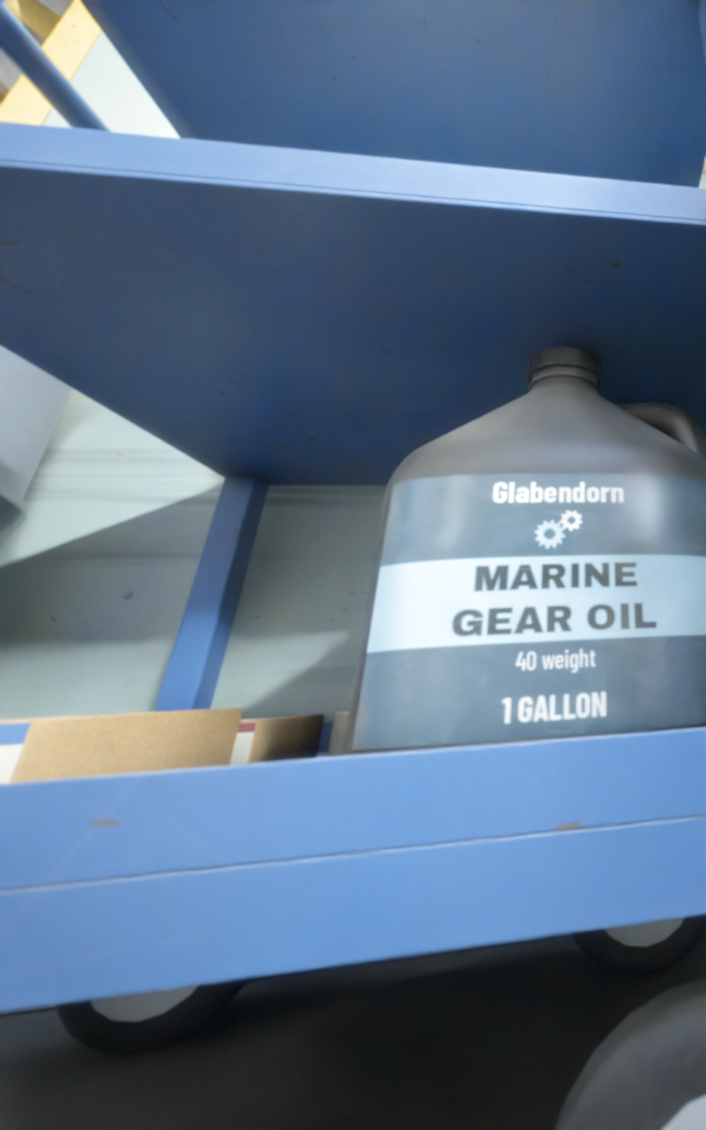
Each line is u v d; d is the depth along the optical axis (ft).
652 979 1.457
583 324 1.277
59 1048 1.318
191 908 0.516
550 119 1.786
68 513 2.024
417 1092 1.094
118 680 1.834
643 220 1.002
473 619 0.863
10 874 0.506
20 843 0.516
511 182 0.986
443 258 1.059
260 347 1.286
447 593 0.878
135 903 0.511
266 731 1.296
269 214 0.941
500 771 0.602
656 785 0.620
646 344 1.367
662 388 1.576
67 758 0.770
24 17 9.467
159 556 2.012
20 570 1.923
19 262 1.007
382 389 1.491
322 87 1.652
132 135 0.894
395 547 0.925
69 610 1.896
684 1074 0.627
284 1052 1.248
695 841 0.603
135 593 1.949
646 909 0.571
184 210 0.924
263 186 0.893
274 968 0.508
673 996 0.692
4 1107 1.126
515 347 1.346
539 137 1.842
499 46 1.576
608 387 1.553
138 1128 1.045
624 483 1.002
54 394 1.757
